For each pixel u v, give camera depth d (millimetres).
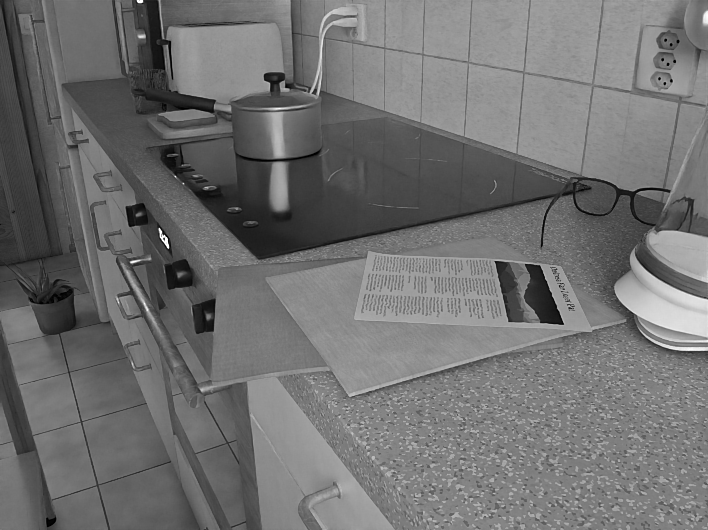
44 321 2328
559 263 703
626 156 923
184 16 1591
